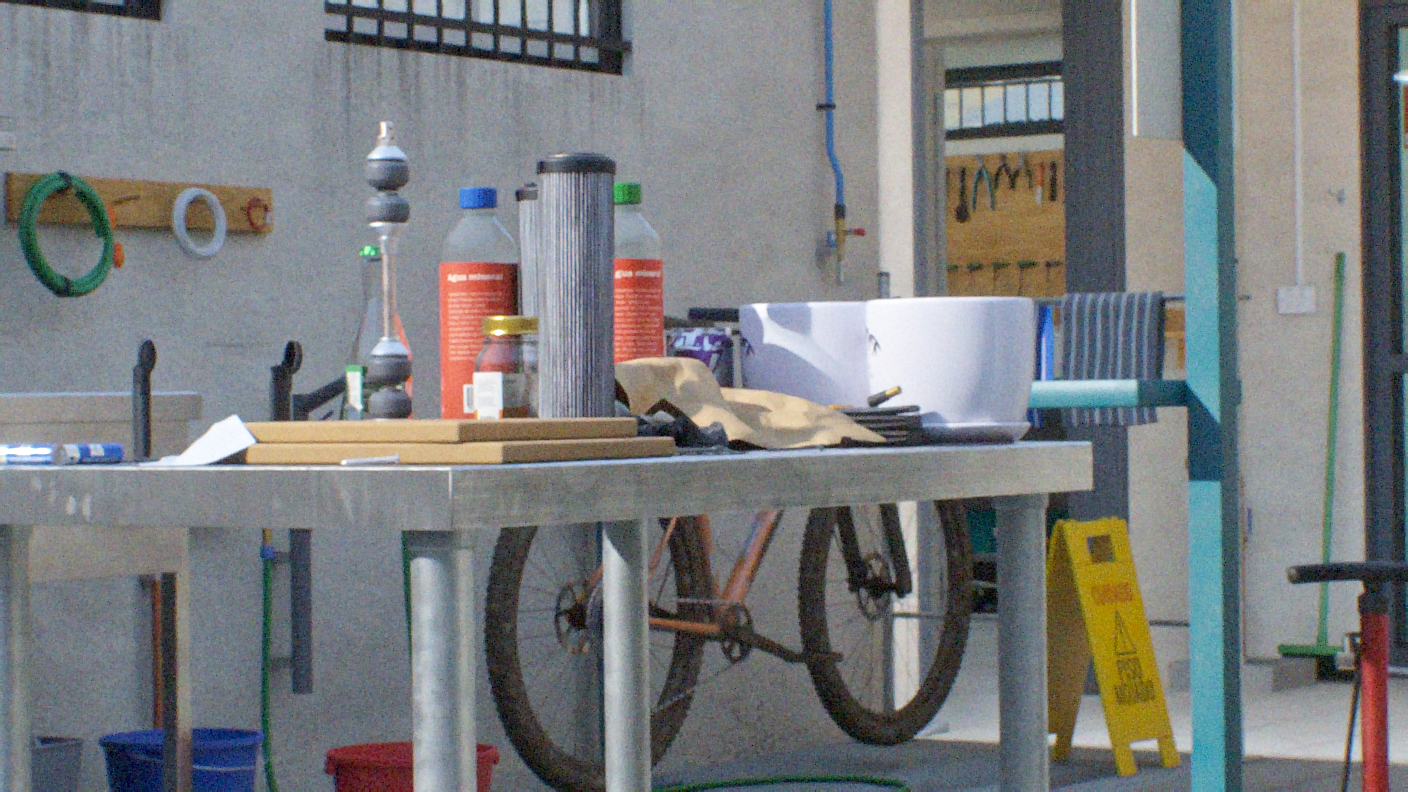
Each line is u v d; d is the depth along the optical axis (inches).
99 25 258.05
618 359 109.88
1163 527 401.64
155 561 227.69
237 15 270.70
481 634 295.34
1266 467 419.02
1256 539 419.84
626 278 109.87
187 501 90.63
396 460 88.88
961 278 584.67
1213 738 173.63
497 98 298.08
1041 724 112.34
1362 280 411.71
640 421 101.84
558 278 97.93
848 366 113.01
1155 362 323.42
